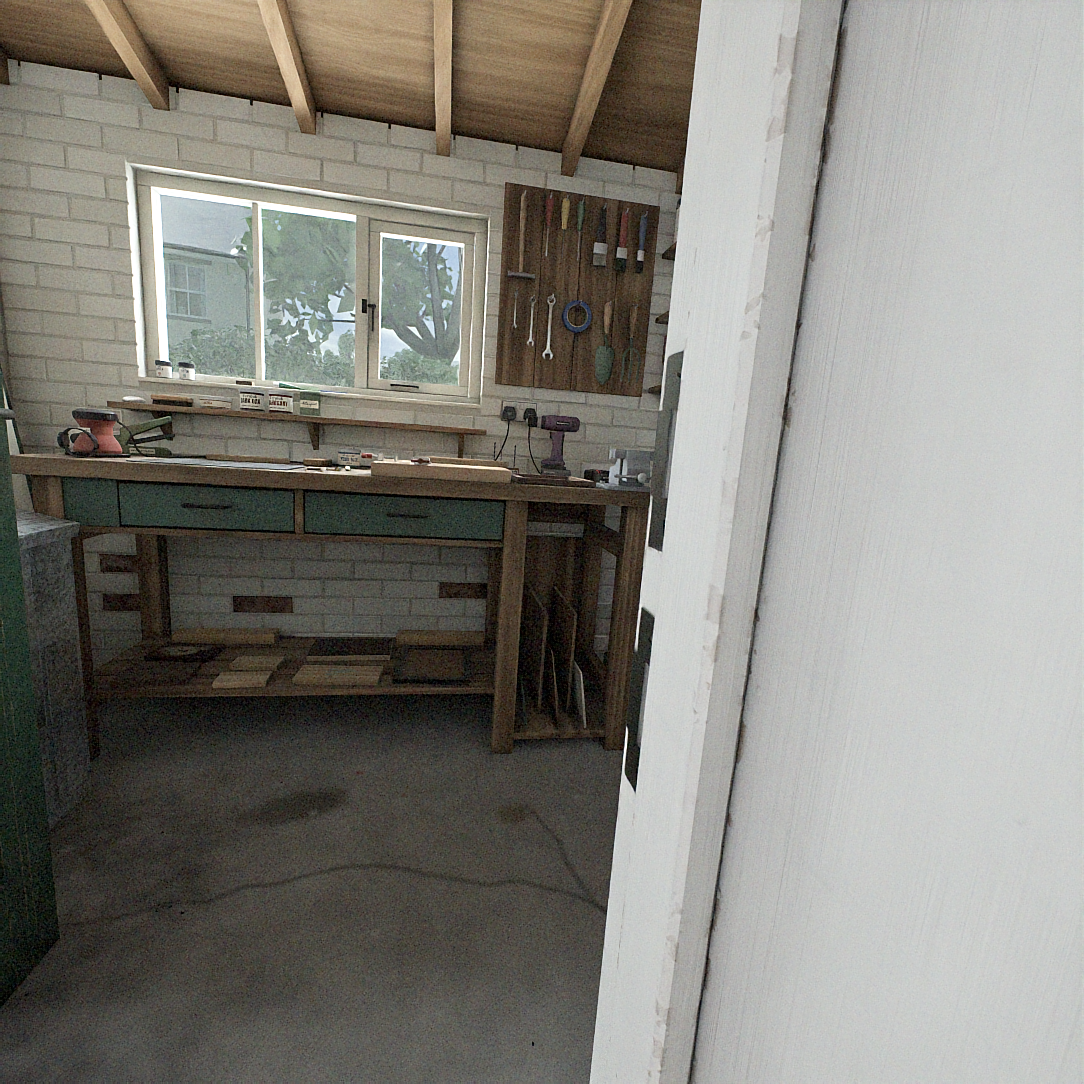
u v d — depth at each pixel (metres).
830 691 0.097
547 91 1.745
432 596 2.209
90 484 1.442
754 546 0.115
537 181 1.987
